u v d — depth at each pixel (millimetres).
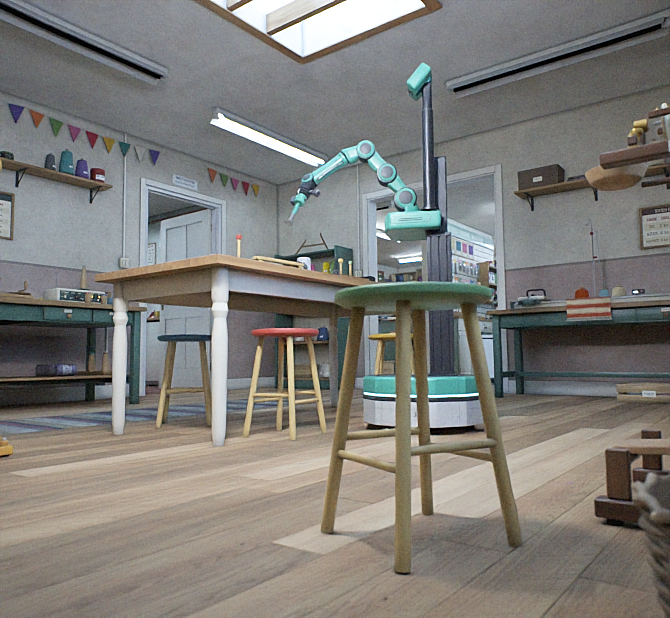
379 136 5711
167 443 2372
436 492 1456
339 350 6168
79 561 987
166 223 6989
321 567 945
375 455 2007
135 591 856
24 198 4795
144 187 5700
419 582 877
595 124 5010
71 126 5138
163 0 3526
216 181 6460
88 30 3838
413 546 1044
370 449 2140
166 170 5936
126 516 1271
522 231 5340
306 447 2204
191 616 770
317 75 4478
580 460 1885
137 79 4517
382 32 3899
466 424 2530
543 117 5286
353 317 1139
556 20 3776
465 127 5519
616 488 1160
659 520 529
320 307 3912
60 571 941
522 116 5284
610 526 1152
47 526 1199
